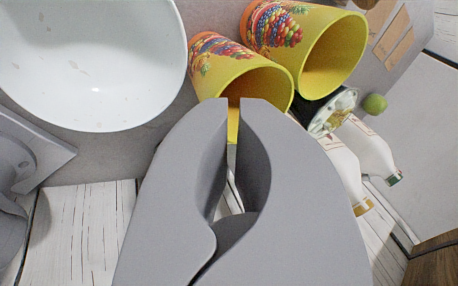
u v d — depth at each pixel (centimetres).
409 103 54.8
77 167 24.4
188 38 18.2
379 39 31.2
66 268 18.2
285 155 5.5
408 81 54.2
